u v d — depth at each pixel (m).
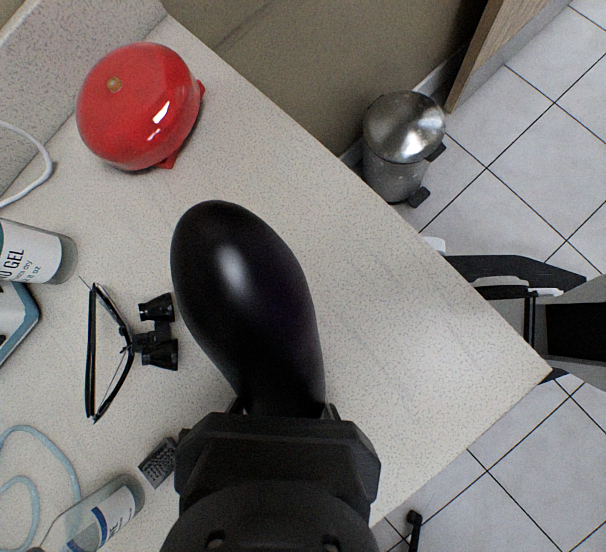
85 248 0.340
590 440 0.986
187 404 0.300
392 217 0.282
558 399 1.018
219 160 0.319
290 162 0.304
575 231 1.058
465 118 1.168
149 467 0.289
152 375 0.309
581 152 1.078
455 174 1.156
